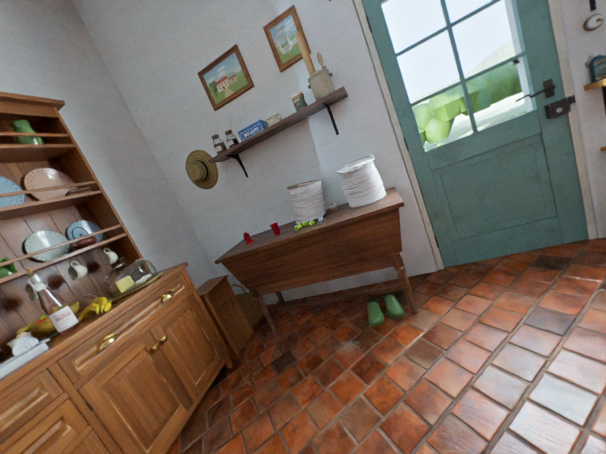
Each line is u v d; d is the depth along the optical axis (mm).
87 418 1020
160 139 2286
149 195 2198
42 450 892
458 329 1337
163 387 1331
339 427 1105
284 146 1957
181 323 1541
